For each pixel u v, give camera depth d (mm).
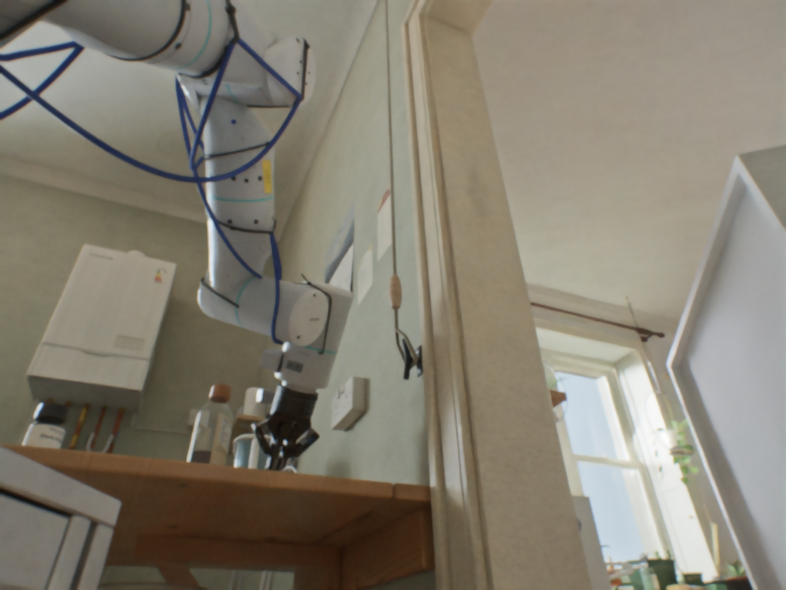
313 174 2694
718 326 1002
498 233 1034
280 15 2259
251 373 2779
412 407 964
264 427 943
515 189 3105
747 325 881
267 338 2864
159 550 938
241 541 996
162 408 2501
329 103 2574
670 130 2761
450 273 930
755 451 942
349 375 1359
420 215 1089
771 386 837
